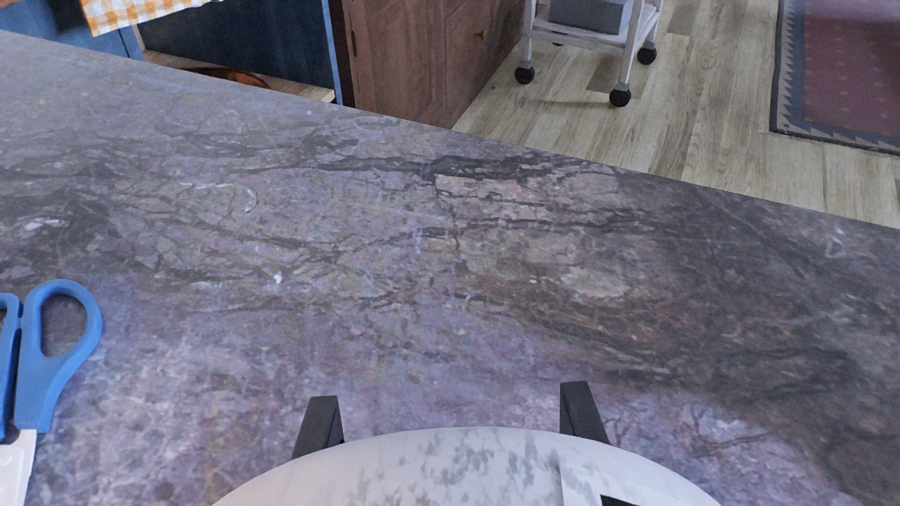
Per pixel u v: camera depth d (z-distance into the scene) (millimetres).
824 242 284
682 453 207
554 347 240
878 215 1692
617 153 1910
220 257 277
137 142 344
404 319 250
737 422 216
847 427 215
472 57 2023
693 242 284
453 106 1973
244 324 248
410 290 262
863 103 2118
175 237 286
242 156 334
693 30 2558
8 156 334
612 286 263
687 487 67
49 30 658
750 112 2085
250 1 1162
